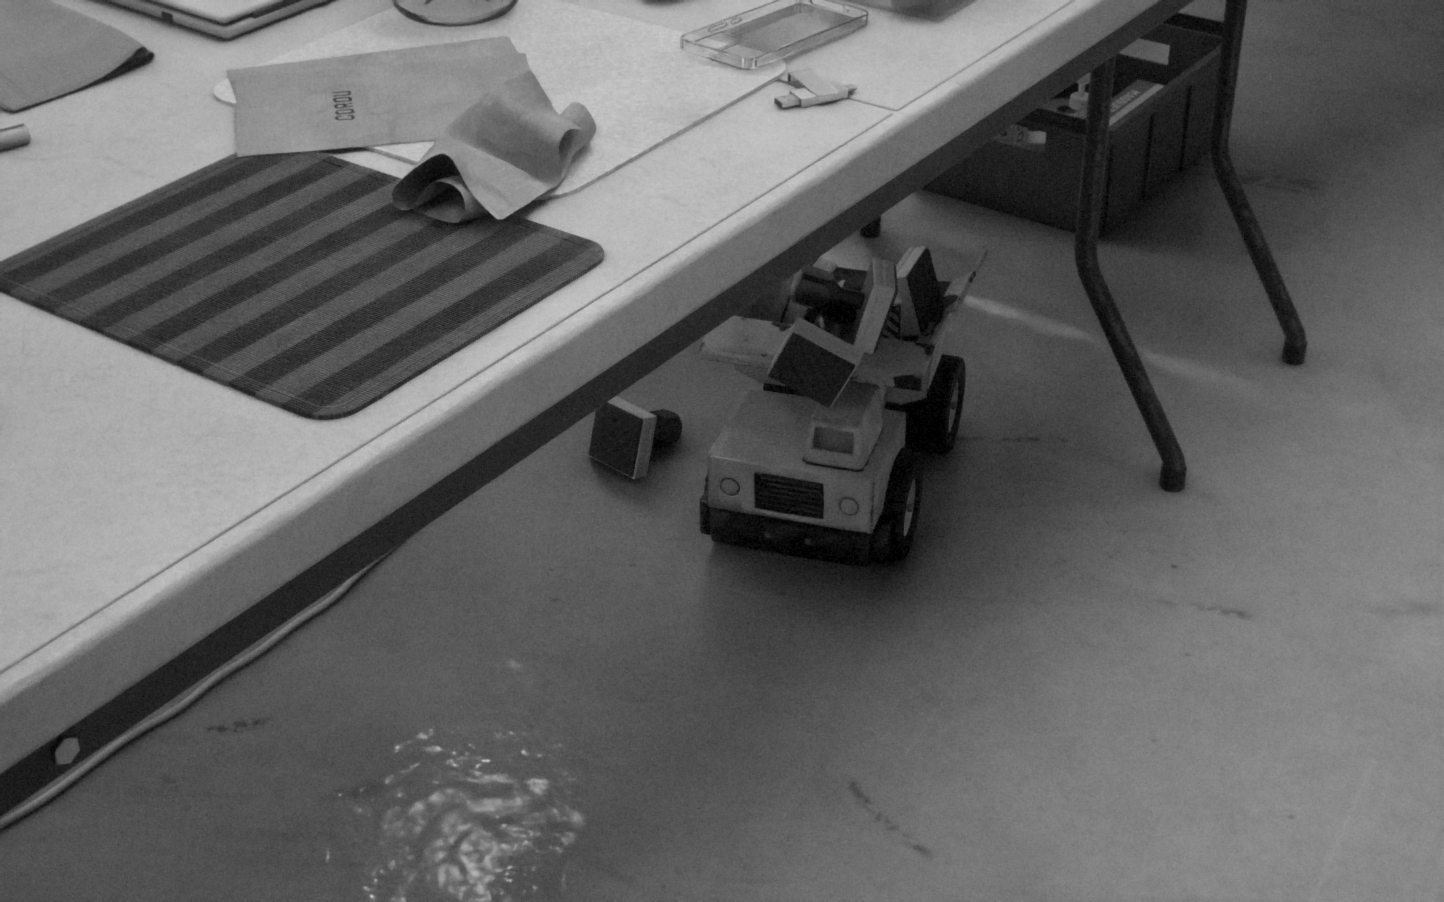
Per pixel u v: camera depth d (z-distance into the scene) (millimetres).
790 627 2206
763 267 1455
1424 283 2843
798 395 2463
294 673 2147
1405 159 3182
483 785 2000
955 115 1547
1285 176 3134
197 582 1033
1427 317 2763
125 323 1234
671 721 2078
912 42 1608
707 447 2507
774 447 2219
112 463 1110
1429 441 2505
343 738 2060
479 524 2373
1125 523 2364
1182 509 2387
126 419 1148
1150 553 2314
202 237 1328
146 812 1972
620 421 2434
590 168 1412
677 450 2501
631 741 2052
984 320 2766
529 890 1880
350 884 1889
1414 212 3028
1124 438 2516
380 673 2146
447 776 2011
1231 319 2763
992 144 2995
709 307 1412
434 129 1464
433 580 2282
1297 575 2277
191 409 1156
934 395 2419
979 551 2320
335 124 1471
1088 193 2305
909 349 2202
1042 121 2302
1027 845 1924
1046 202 2984
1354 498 2403
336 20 1658
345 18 1661
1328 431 2525
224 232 1334
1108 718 2076
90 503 1078
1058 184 2959
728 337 2234
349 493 1108
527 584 2274
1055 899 1865
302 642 2191
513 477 2455
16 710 960
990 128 1680
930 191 3097
